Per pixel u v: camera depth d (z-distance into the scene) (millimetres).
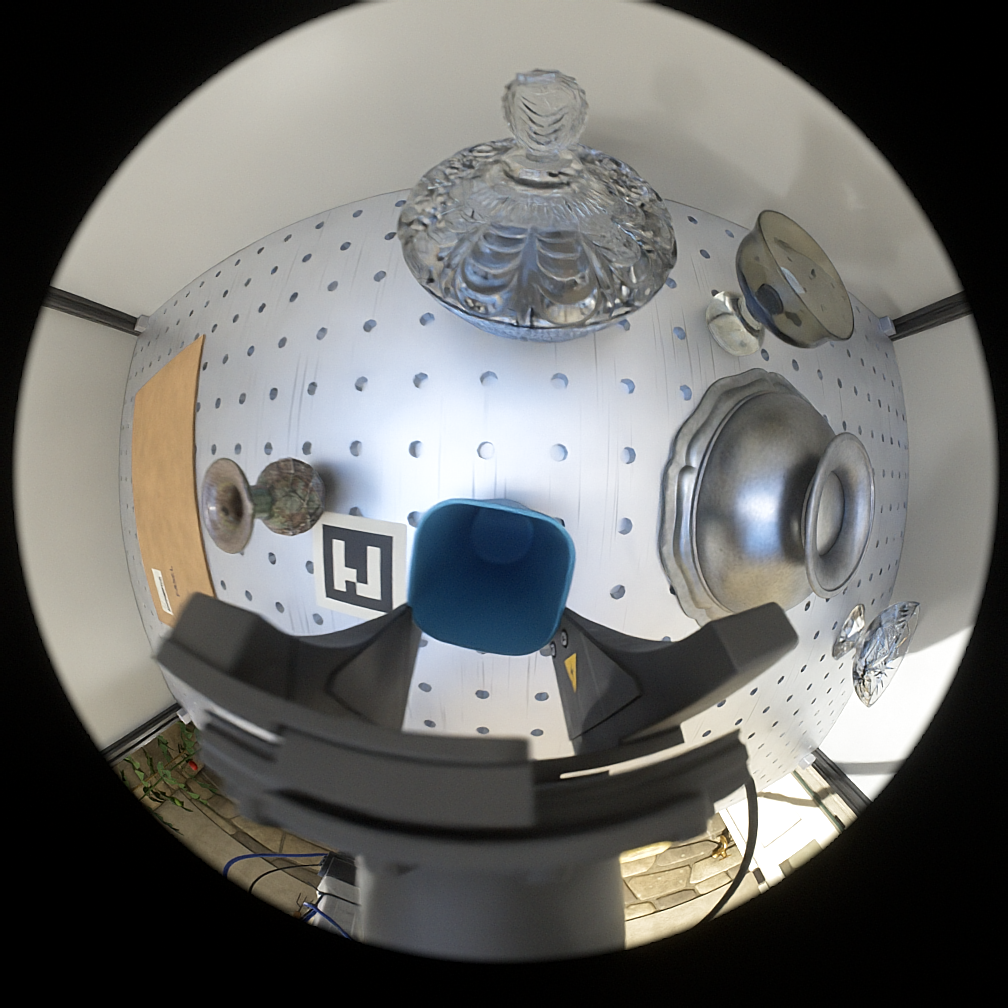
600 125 126
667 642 63
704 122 83
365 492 216
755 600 157
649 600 207
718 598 183
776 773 191
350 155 148
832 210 86
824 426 144
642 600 207
